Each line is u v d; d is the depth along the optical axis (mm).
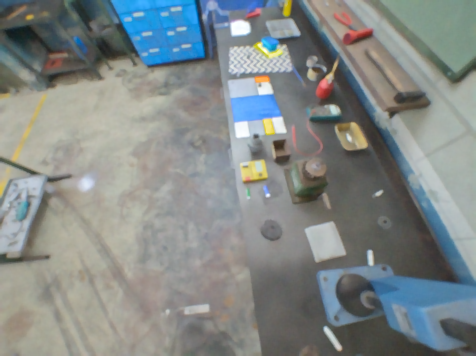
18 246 1373
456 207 539
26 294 1393
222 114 2115
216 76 2413
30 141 2087
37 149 2029
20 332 1283
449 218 562
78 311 1334
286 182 779
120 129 2092
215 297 1348
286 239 681
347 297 552
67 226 1624
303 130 891
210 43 2359
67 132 2116
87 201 1723
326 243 658
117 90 2393
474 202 492
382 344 533
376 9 711
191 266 1447
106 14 2008
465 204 514
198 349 1215
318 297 596
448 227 568
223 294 1355
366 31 706
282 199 748
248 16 1362
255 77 1071
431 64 551
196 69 2498
